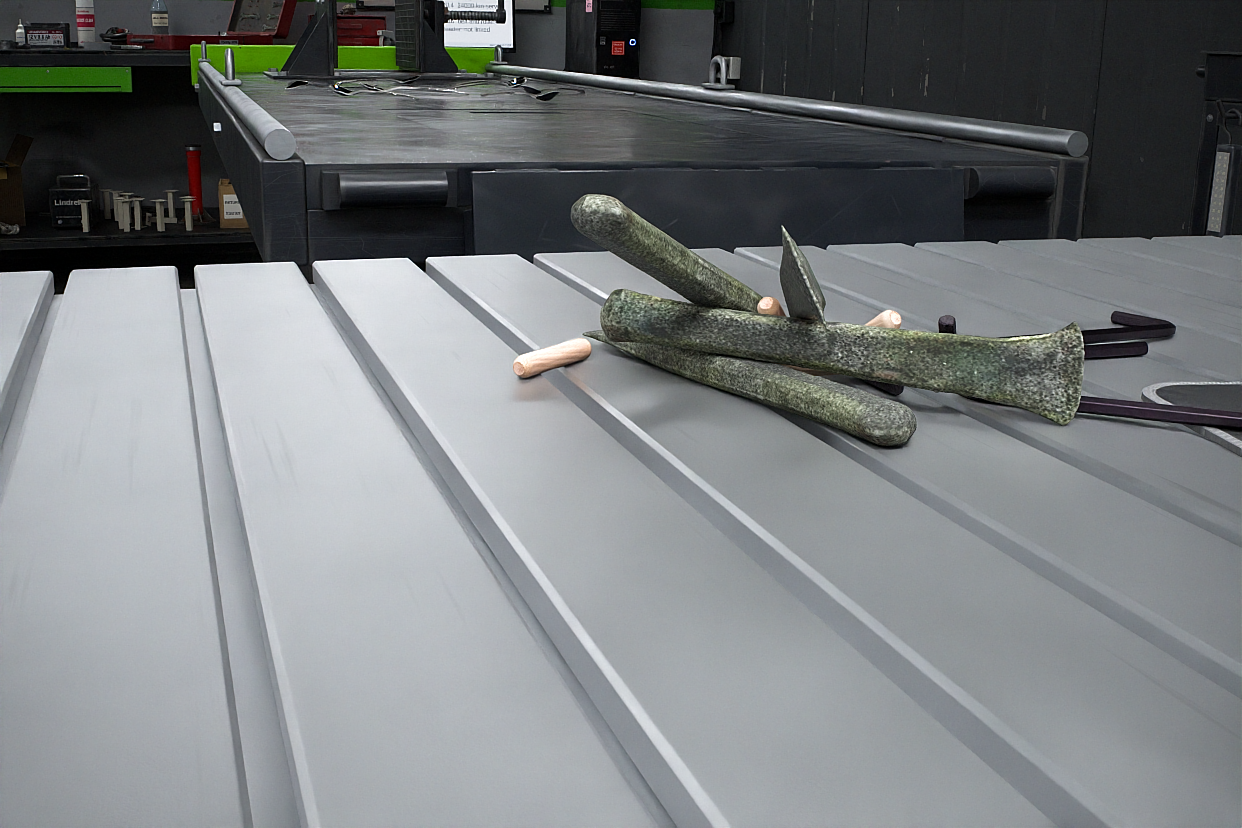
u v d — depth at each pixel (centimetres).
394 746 22.1
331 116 141.1
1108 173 327.1
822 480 36.1
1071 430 41.4
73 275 63.4
